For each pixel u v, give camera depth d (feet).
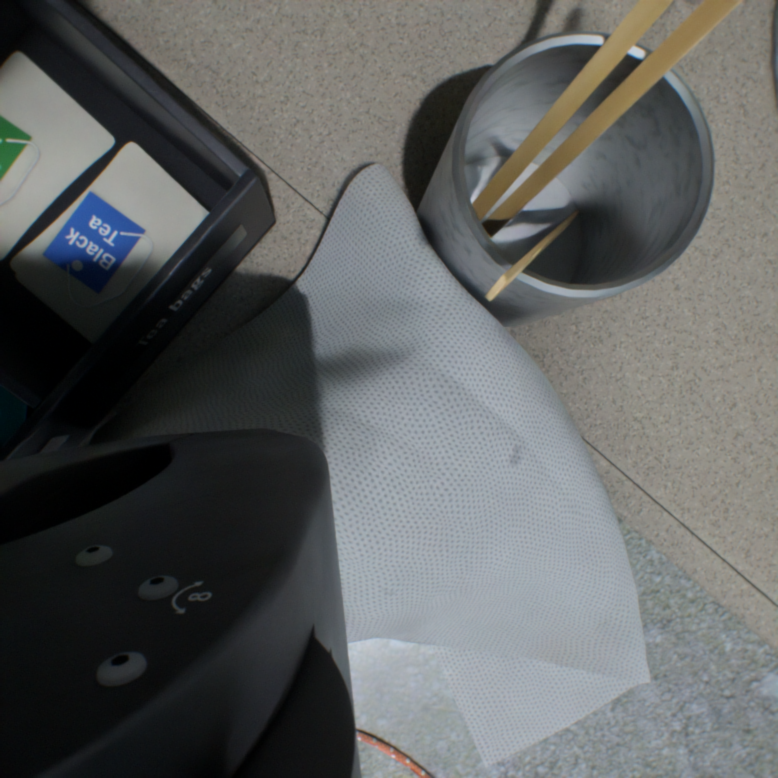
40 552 0.251
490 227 0.720
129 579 0.225
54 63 0.769
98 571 0.232
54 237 0.736
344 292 0.717
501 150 0.779
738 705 0.830
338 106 0.802
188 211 0.747
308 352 0.706
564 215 0.805
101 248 0.733
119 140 0.774
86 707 0.164
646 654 0.822
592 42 0.535
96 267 0.733
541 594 0.722
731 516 0.833
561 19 0.817
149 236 0.738
